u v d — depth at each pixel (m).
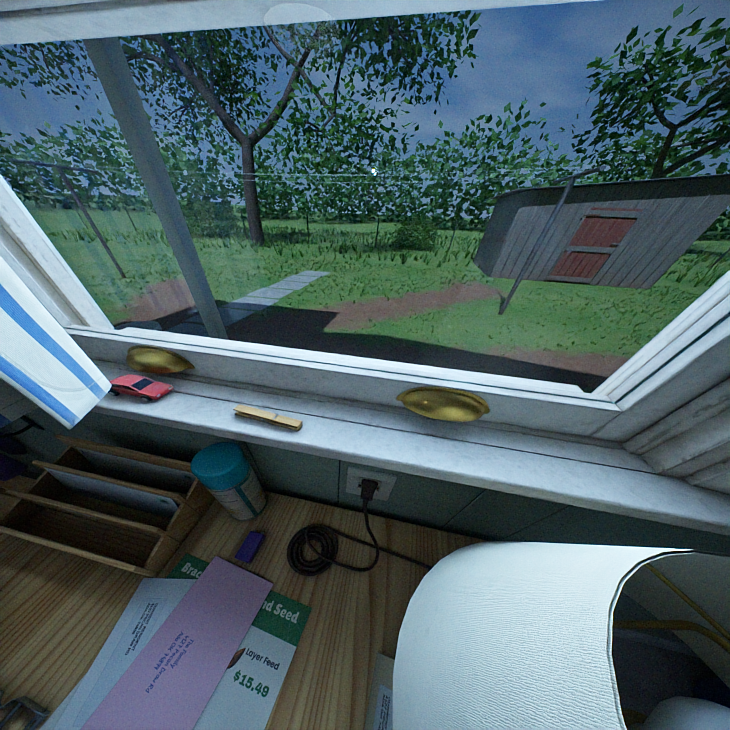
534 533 0.415
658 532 0.331
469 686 0.129
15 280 0.176
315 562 0.396
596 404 0.263
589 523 0.353
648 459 0.264
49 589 0.361
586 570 0.129
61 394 0.198
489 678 0.122
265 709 0.281
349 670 0.308
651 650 0.783
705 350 0.199
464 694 0.130
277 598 0.362
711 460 0.226
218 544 0.418
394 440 0.276
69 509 0.379
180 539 0.410
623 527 0.341
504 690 0.114
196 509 0.433
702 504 0.225
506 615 0.137
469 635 0.147
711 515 0.217
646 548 0.138
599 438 0.287
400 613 0.354
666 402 0.237
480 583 0.173
